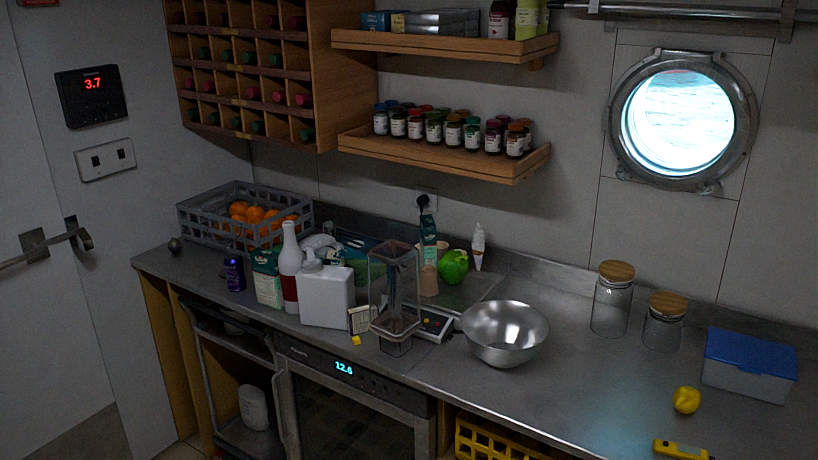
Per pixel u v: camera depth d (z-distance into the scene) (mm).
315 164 2259
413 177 2018
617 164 1611
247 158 2433
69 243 1795
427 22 1510
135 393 2213
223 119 1994
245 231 2087
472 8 1663
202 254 2082
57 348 1832
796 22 1271
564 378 1448
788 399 1362
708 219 1527
